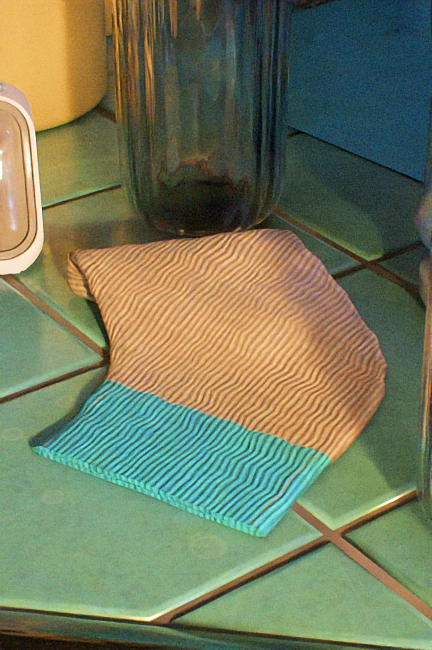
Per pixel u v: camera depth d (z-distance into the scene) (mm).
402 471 394
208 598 350
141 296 460
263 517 371
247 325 446
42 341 455
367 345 448
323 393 423
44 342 455
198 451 396
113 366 437
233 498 378
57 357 447
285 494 380
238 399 420
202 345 443
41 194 553
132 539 368
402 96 644
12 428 412
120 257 477
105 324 455
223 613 344
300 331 447
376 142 598
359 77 664
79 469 394
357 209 542
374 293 484
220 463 391
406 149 592
